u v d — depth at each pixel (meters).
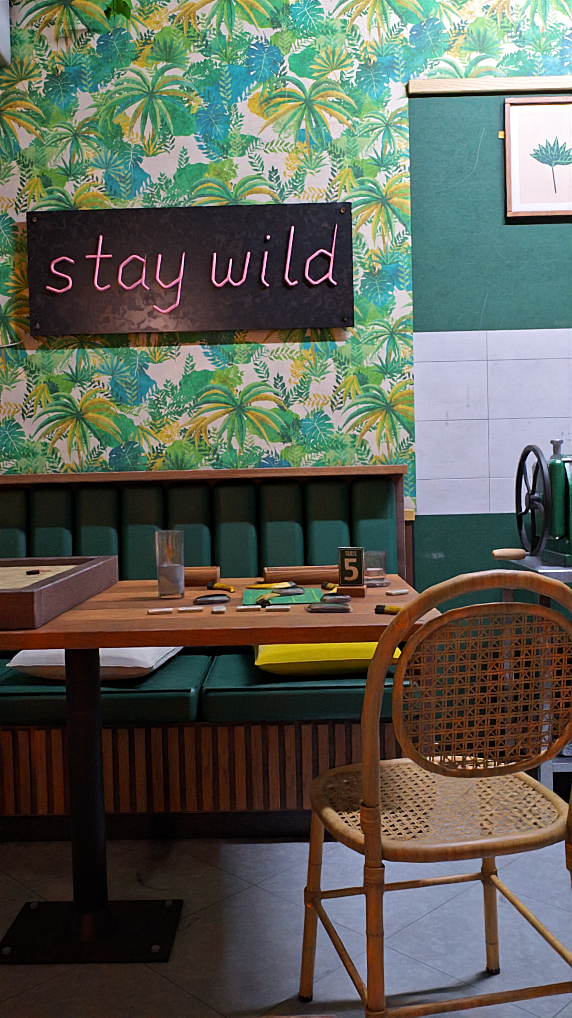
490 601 2.964
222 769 2.380
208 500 2.867
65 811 2.401
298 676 2.453
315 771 2.389
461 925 1.928
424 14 2.899
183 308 2.915
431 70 2.906
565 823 1.359
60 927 1.943
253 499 2.861
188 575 2.135
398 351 2.939
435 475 2.951
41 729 2.388
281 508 2.848
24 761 2.386
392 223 2.924
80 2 2.912
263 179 2.925
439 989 1.686
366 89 2.910
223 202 2.929
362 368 2.942
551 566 2.492
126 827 2.441
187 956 1.829
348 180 2.921
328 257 2.903
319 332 2.940
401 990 1.686
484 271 2.926
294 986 1.709
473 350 2.936
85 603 1.873
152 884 2.166
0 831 2.446
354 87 2.911
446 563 2.961
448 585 1.207
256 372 2.947
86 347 2.951
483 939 1.866
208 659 2.746
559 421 2.940
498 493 2.951
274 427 2.953
